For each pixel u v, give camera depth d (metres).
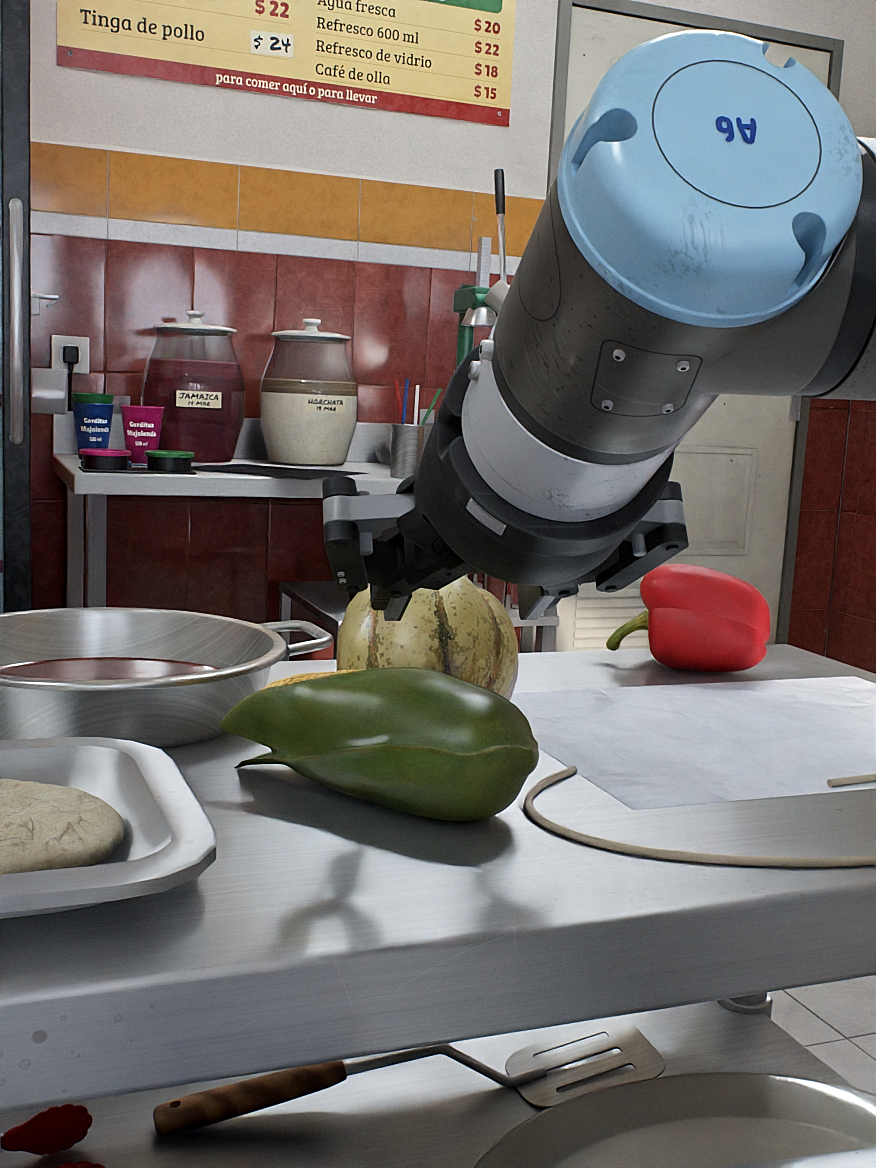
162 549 3.026
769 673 0.851
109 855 0.450
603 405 0.302
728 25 3.342
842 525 3.741
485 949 0.420
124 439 2.903
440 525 0.405
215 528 3.065
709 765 0.627
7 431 2.195
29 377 2.194
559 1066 0.835
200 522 3.049
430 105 3.087
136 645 0.754
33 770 0.524
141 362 2.935
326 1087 0.771
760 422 3.600
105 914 0.420
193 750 0.609
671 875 0.480
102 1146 0.736
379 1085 0.815
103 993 0.374
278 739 0.544
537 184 3.233
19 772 0.521
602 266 0.262
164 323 2.750
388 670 0.539
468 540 0.395
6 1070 0.367
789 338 0.280
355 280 3.092
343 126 3.024
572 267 0.273
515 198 3.209
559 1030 0.898
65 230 2.826
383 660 0.575
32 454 2.880
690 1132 0.770
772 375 0.290
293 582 3.096
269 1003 0.394
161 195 2.889
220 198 2.939
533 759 0.511
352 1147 0.747
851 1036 2.074
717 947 0.457
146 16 2.814
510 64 3.145
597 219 0.257
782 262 0.250
